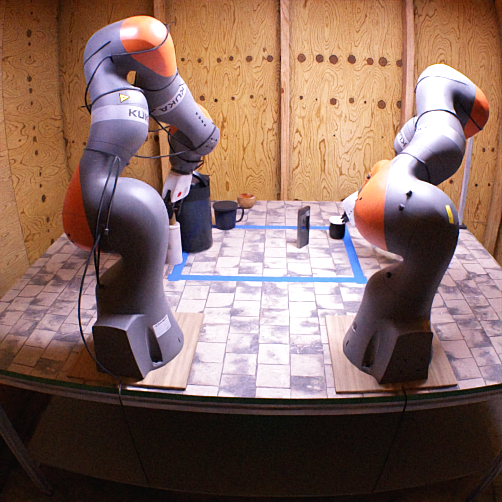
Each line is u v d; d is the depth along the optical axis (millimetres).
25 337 1112
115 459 1334
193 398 948
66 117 2189
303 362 1040
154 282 966
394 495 1379
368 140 2118
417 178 908
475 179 2138
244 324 1192
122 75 954
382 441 1397
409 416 1496
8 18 1451
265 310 1253
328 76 1999
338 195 2259
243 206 1992
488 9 1697
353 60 1951
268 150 2190
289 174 2235
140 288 945
